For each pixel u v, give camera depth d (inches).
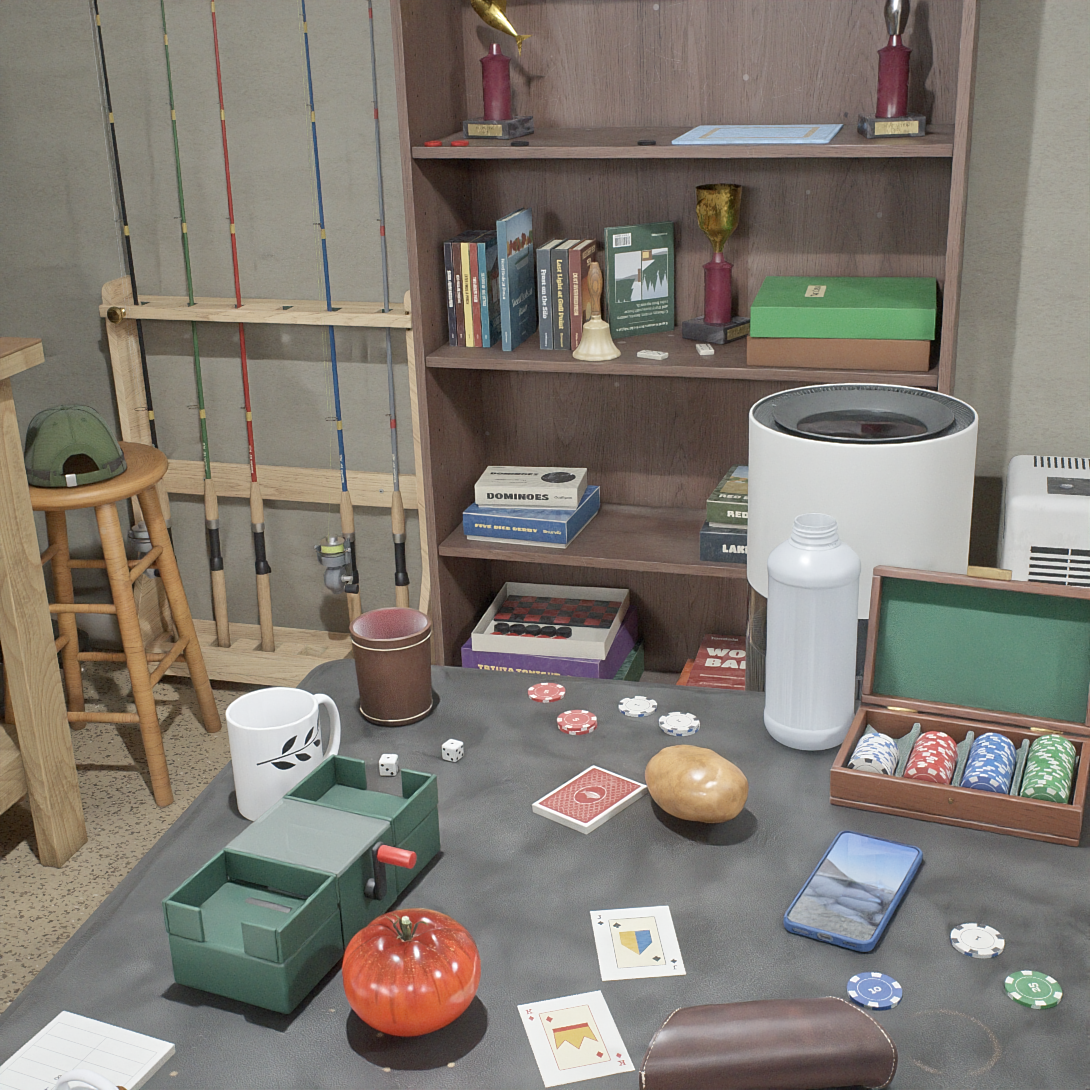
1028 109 98.09
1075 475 98.03
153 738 107.48
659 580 116.20
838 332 94.85
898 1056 40.88
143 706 106.79
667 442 111.95
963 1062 40.58
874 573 56.31
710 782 50.32
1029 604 54.91
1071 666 54.57
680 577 115.60
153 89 115.03
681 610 116.58
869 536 60.68
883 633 57.02
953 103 97.99
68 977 45.45
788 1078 38.92
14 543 94.66
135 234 119.92
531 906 47.91
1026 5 95.98
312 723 52.75
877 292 98.06
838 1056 38.90
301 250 116.31
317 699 54.72
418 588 124.21
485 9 98.95
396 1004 40.68
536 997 43.71
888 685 57.14
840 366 95.59
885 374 94.21
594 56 103.41
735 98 101.74
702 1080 38.70
